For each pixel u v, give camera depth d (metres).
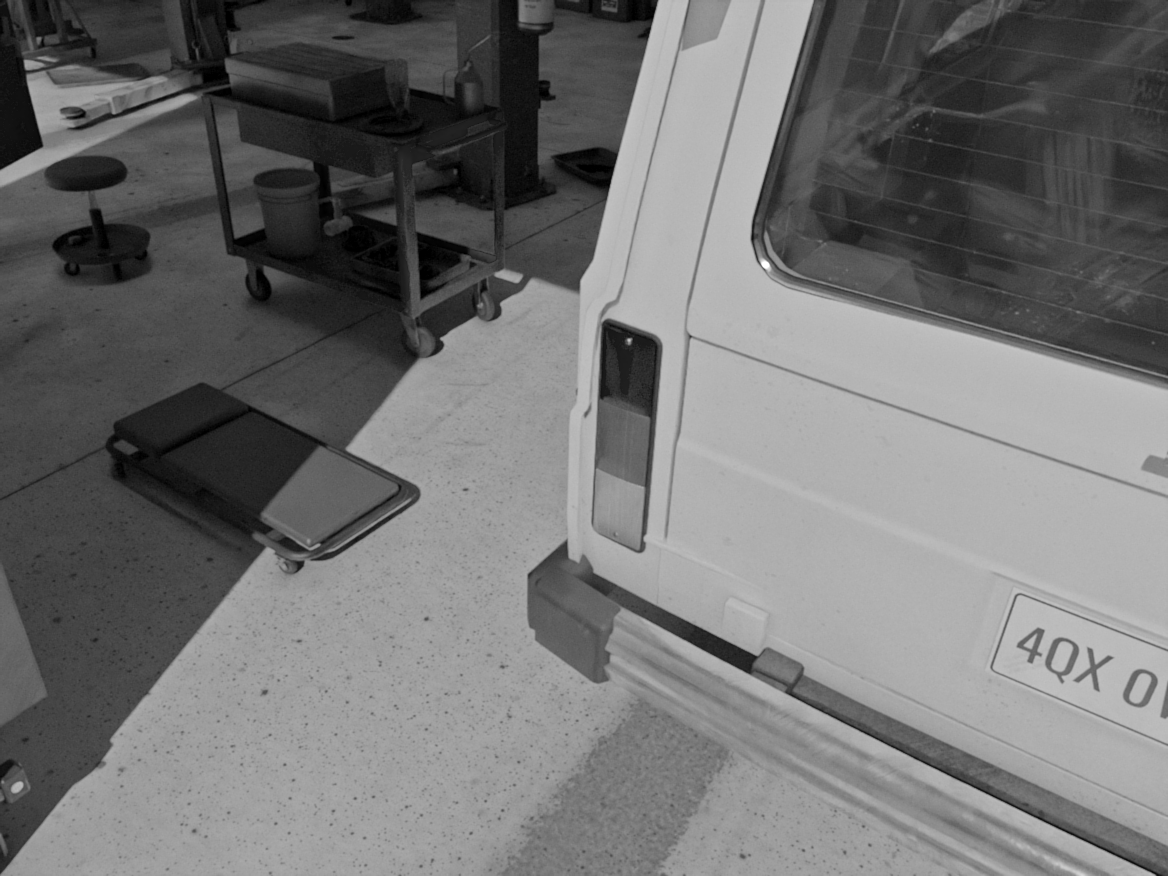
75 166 4.015
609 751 2.230
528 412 3.405
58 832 2.020
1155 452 1.140
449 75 7.154
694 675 1.585
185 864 1.970
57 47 6.922
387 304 3.569
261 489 2.805
